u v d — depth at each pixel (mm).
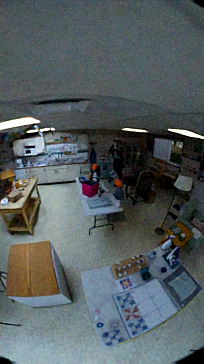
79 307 901
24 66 181
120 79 327
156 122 1364
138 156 5602
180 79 215
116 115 1190
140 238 2186
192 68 132
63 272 1476
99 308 550
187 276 645
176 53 108
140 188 3164
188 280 595
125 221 2752
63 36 104
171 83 265
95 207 2155
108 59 203
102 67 249
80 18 58
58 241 2138
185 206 1813
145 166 6148
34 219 2716
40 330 405
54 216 2910
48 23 57
